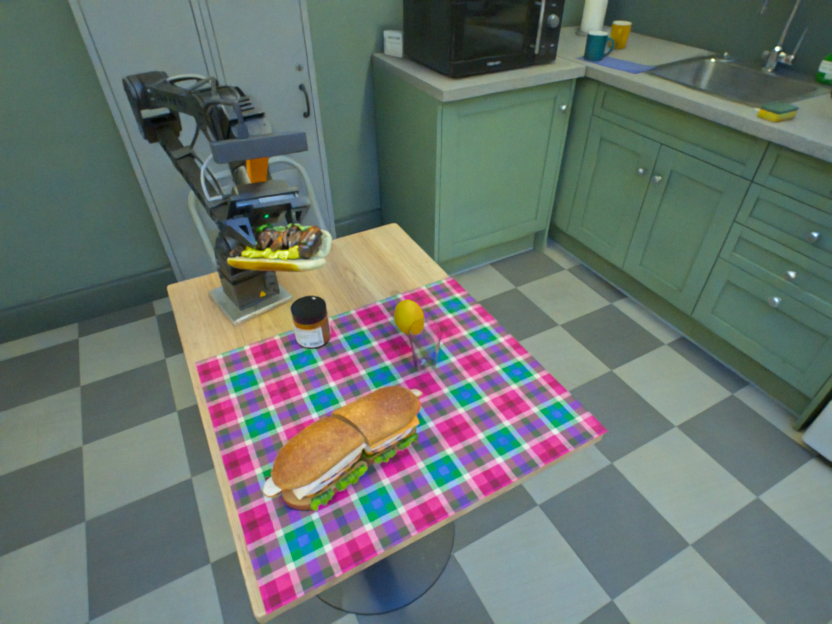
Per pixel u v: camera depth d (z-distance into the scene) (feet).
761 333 5.739
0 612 4.312
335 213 8.316
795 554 4.657
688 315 6.765
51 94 5.656
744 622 4.227
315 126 5.748
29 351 6.763
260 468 2.618
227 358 3.237
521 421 2.842
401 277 3.913
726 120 5.187
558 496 5.111
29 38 5.305
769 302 5.413
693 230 6.092
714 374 6.385
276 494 2.355
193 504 5.063
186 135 5.152
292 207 2.508
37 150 5.886
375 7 6.792
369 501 2.474
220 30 4.778
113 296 7.248
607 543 4.742
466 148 6.535
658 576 4.512
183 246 5.800
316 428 2.416
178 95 2.846
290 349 3.297
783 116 4.888
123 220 6.783
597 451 5.518
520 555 4.660
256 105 2.373
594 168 7.170
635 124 6.316
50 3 5.230
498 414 2.881
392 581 4.449
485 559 4.633
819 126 4.819
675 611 4.293
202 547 4.731
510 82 6.098
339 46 6.853
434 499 2.481
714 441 5.611
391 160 7.607
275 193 2.488
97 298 7.152
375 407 2.526
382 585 4.425
